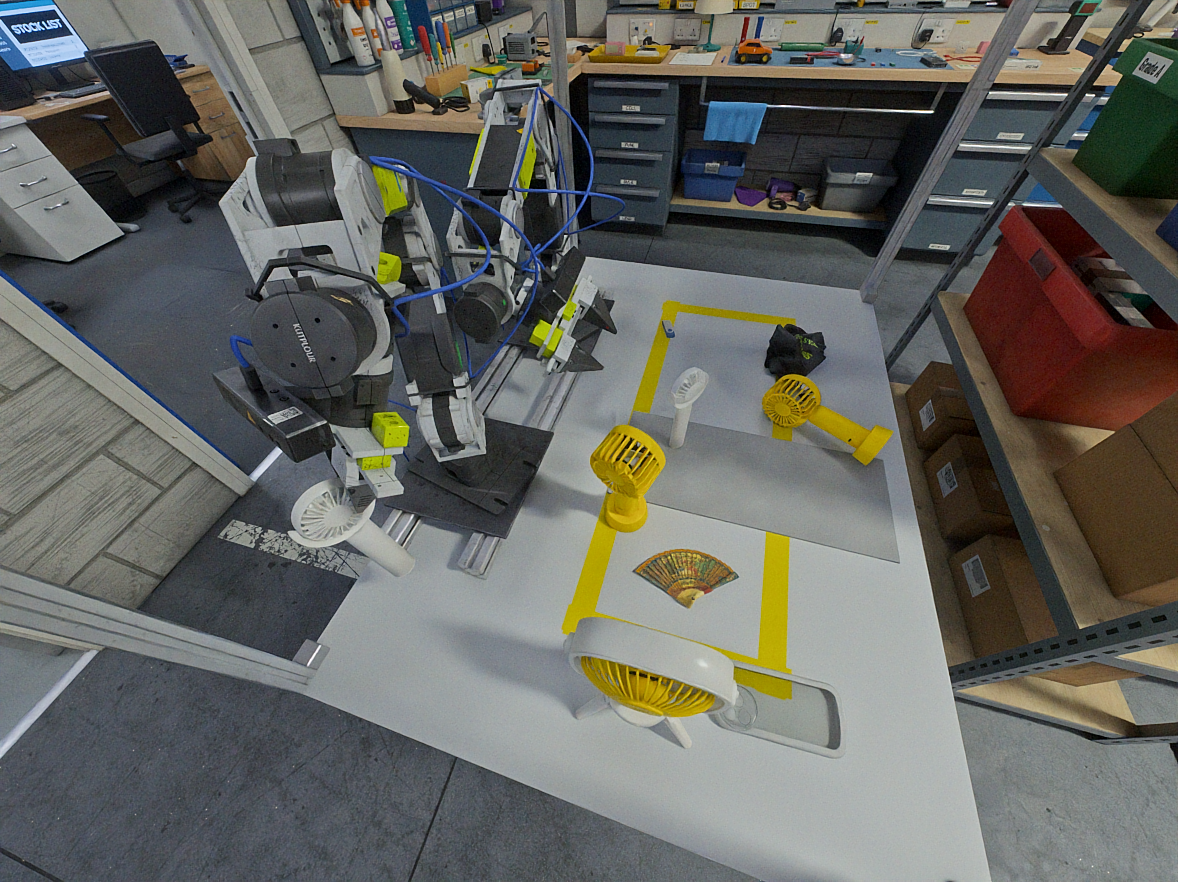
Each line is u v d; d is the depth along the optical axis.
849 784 0.492
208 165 3.586
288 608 1.340
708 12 2.114
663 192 2.557
